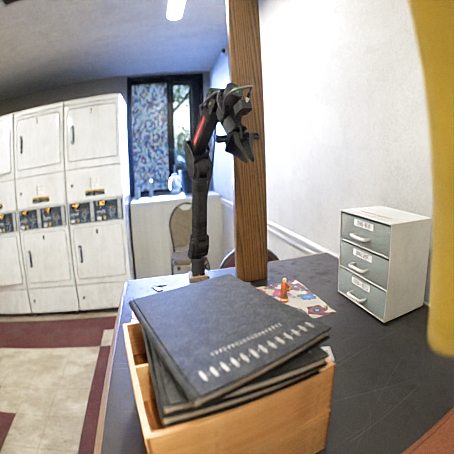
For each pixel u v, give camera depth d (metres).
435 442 0.369
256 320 0.477
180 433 0.324
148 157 4.423
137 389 0.392
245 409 0.359
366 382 0.585
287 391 0.386
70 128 2.865
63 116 2.851
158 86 4.311
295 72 1.737
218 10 2.379
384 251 0.832
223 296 0.572
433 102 0.169
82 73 3.469
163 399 0.332
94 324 2.957
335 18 1.249
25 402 1.683
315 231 1.684
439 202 0.184
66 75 3.372
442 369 0.547
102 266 3.157
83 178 2.984
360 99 1.176
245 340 0.423
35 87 3.446
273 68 2.052
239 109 0.883
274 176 2.222
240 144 0.914
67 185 2.942
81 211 3.028
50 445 1.386
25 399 1.713
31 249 2.897
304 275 1.246
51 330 2.754
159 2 2.114
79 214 3.025
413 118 0.887
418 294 0.830
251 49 1.094
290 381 0.392
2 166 2.652
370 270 0.949
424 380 0.535
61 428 1.547
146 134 4.367
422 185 0.882
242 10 1.062
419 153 0.881
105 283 3.193
